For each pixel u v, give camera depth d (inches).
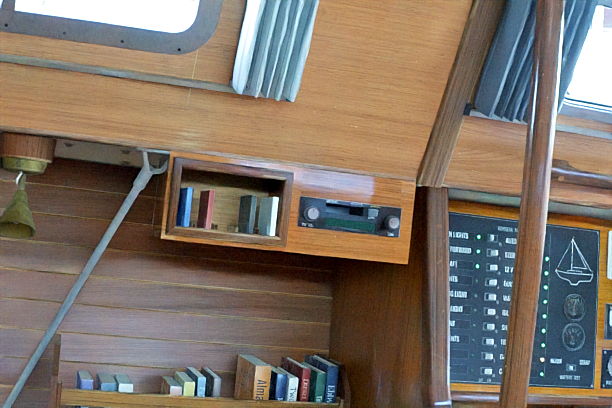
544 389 73.86
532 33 54.04
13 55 52.05
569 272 75.79
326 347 81.48
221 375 77.85
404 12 55.28
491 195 66.59
